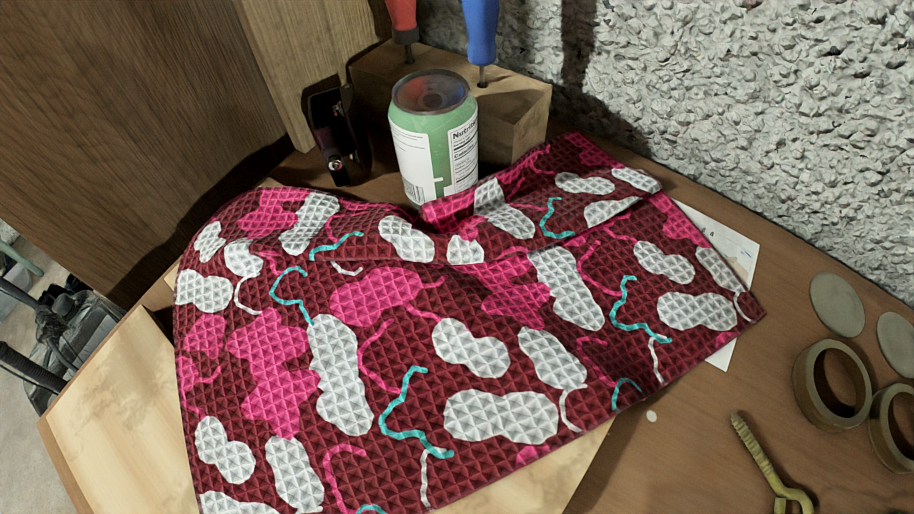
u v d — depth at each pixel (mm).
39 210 251
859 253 299
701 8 253
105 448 228
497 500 215
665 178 366
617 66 343
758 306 286
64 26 206
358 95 400
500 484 220
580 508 224
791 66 239
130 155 310
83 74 238
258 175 464
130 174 319
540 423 236
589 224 323
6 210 224
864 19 178
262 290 295
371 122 425
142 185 336
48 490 906
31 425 1024
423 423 239
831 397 241
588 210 329
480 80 337
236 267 301
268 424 241
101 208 306
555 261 318
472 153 297
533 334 268
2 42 173
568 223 321
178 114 335
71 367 747
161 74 300
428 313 279
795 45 226
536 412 240
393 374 257
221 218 337
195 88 337
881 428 209
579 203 337
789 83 249
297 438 236
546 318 286
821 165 275
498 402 245
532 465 225
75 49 223
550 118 417
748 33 244
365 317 280
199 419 241
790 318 281
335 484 220
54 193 258
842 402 238
